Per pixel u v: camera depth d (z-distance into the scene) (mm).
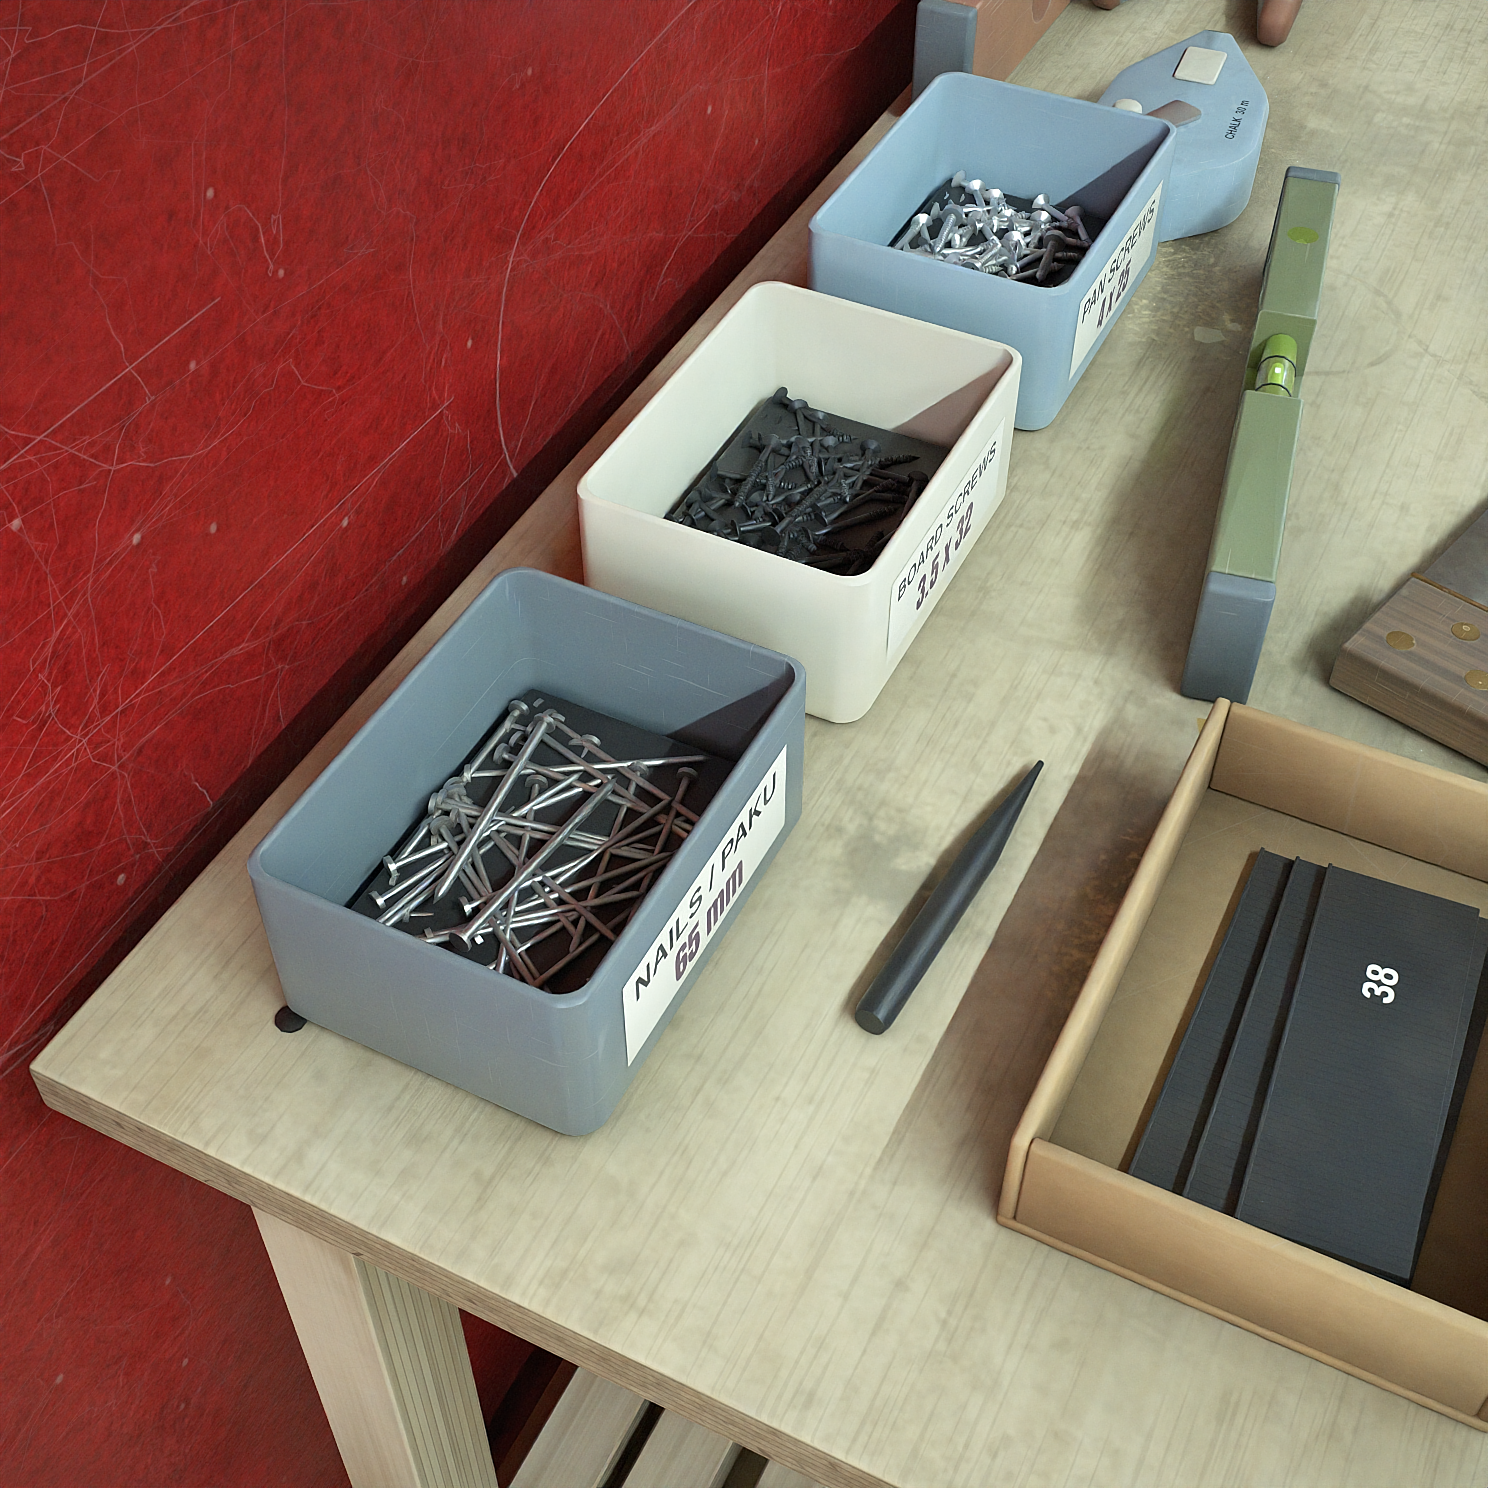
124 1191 563
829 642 518
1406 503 608
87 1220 550
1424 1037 456
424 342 559
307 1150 447
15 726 451
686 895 446
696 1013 474
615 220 643
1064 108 678
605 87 607
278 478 515
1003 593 580
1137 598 578
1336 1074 449
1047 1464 396
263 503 513
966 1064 463
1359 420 638
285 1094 458
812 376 614
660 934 438
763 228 761
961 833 514
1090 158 686
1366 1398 405
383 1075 462
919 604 552
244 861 508
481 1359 900
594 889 475
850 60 785
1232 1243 396
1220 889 495
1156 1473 394
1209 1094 450
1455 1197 434
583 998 410
